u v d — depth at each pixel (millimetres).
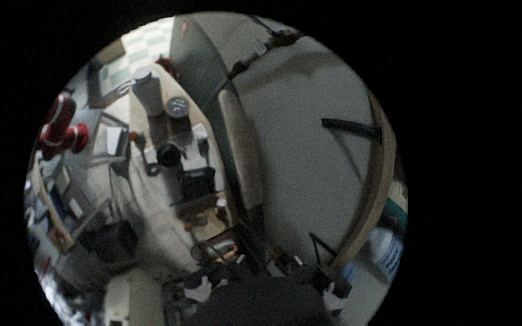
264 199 604
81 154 335
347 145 117
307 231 368
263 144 405
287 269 473
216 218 699
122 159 928
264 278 82
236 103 302
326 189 231
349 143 109
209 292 75
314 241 320
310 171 264
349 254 96
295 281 55
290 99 185
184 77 603
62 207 640
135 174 1161
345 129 99
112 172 1022
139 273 1623
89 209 733
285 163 350
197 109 405
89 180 895
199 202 613
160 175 483
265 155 430
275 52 83
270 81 187
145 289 1498
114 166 1006
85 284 1351
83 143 308
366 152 73
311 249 366
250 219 636
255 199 514
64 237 322
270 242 751
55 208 502
